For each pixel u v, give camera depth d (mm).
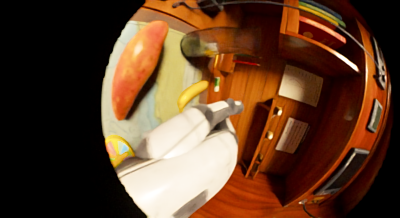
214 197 296
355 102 149
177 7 76
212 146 64
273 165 519
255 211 254
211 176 51
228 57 360
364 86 98
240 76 464
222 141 75
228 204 276
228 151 74
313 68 327
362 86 108
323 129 329
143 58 52
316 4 106
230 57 358
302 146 431
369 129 94
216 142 70
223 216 199
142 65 56
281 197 344
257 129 497
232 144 84
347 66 139
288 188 378
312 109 392
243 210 255
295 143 445
